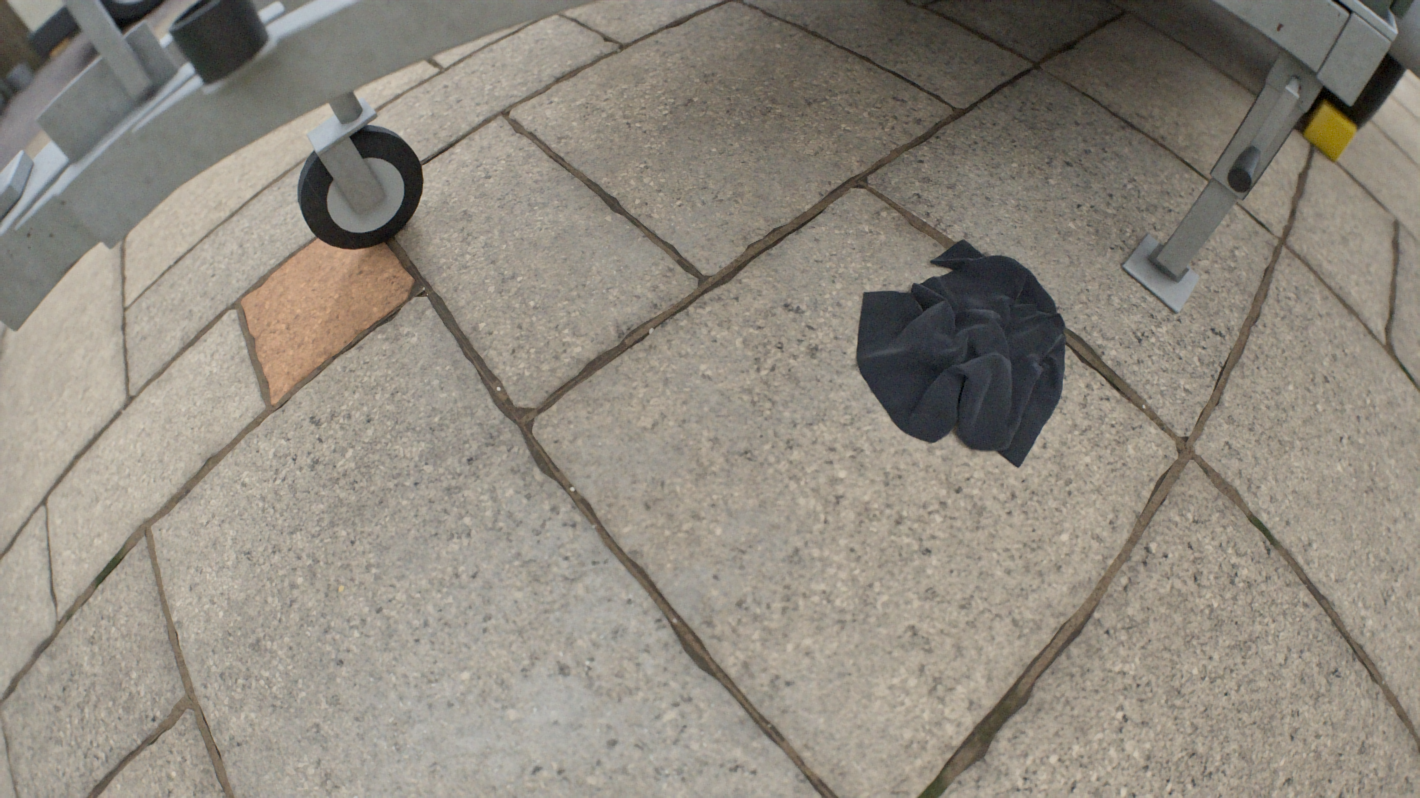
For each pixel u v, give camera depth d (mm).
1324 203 769
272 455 702
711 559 598
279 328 806
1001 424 601
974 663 524
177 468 709
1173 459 590
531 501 643
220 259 913
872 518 601
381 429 703
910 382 664
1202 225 588
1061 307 697
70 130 269
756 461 641
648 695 542
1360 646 441
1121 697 484
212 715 545
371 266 838
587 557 609
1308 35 310
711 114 920
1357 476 535
